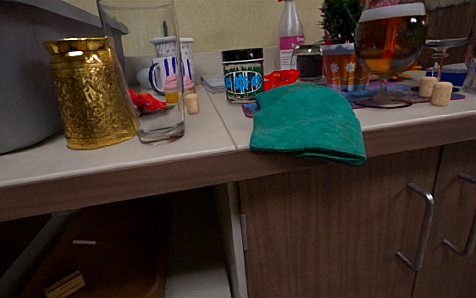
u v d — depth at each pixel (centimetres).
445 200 39.3
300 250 36.3
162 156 24.7
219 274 59.2
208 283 57.1
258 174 26.9
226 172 26.1
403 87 47.4
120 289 51.8
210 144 26.7
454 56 65.3
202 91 65.6
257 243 34.3
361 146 24.9
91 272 56.7
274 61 85.9
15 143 28.8
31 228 77.0
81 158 26.0
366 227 37.6
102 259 60.2
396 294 44.6
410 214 38.7
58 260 60.9
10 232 68.8
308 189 33.1
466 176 37.1
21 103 27.9
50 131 33.2
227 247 57.1
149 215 75.9
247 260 34.9
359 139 25.2
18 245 70.9
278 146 25.0
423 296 46.5
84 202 24.0
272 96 36.8
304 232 35.4
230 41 83.8
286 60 74.1
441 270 45.0
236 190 33.1
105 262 59.2
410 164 35.4
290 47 72.5
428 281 45.3
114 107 29.0
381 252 40.1
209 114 40.0
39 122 30.4
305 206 33.9
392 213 37.8
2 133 27.4
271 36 86.0
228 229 43.7
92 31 47.7
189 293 55.0
